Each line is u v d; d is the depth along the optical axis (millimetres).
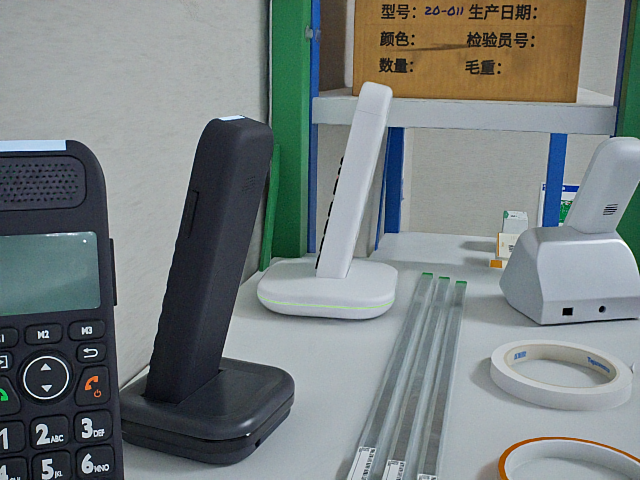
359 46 875
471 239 1720
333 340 600
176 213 613
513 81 844
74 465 278
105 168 495
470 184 2375
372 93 629
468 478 405
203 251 402
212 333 442
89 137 473
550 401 490
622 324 650
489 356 573
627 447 441
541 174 2317
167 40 573
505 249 1389
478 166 2356
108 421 281
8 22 387
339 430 455
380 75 877
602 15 2172
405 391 510
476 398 501
